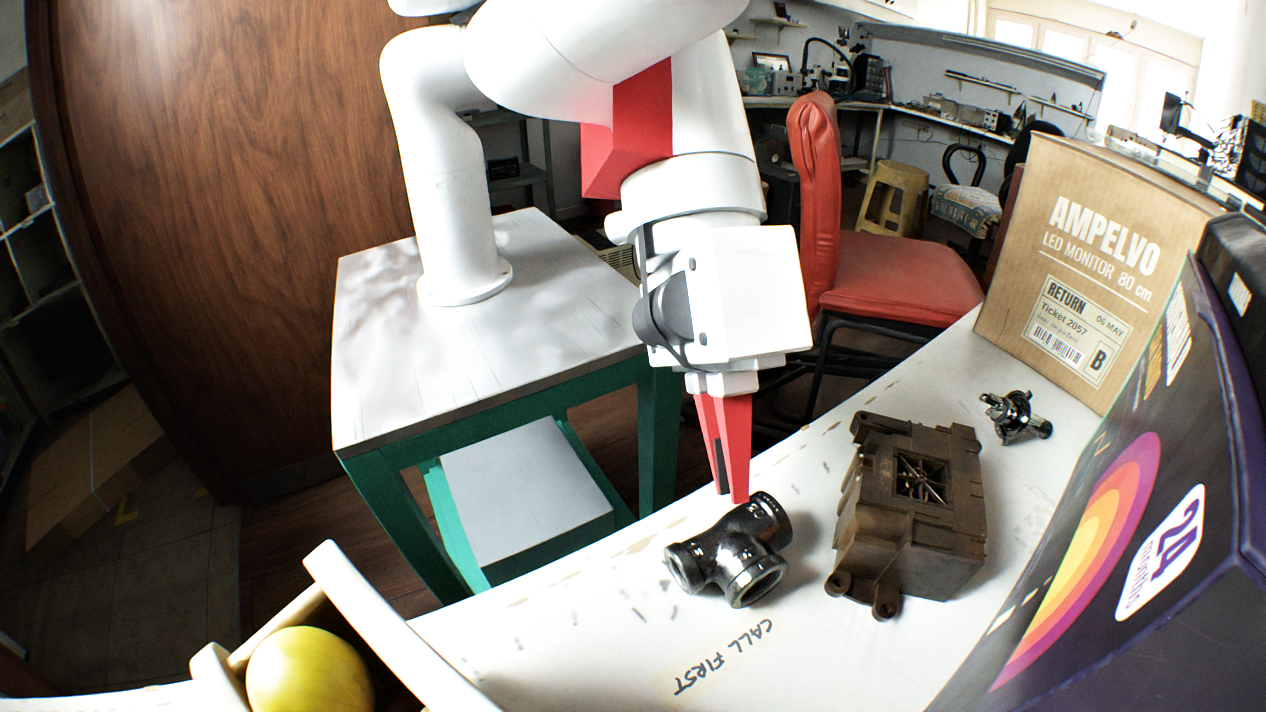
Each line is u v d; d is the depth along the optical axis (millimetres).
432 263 504
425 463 896
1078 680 59
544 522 706
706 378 224
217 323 754
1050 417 321
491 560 640
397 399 381
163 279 634
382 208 884
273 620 108
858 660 186
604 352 443
